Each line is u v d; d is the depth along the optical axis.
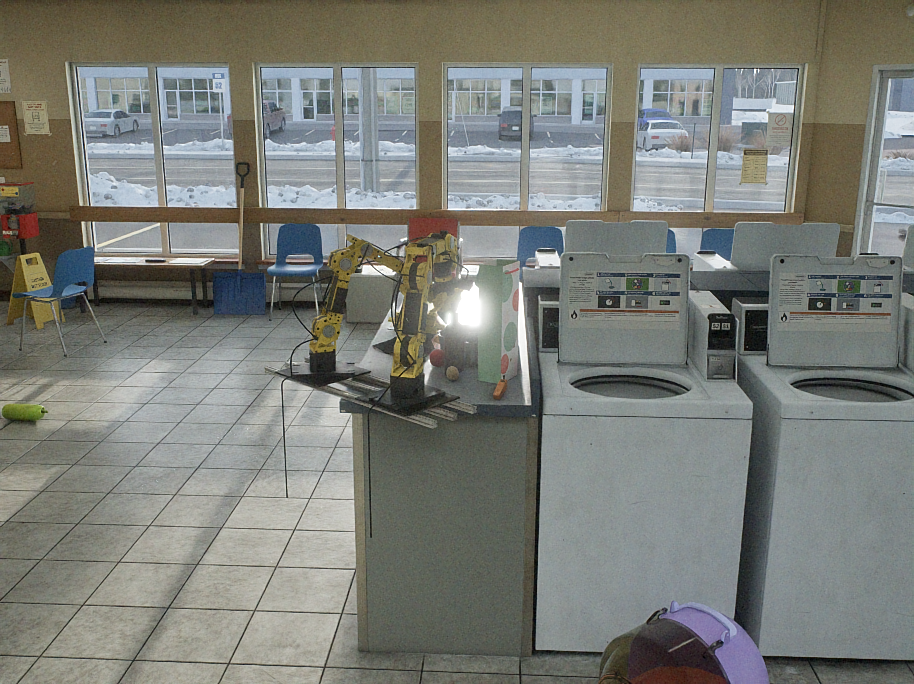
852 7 7.191
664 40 7.480
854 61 7.250
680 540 2.922
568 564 2.966
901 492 2.856
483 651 3.066
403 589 3.022
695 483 2.869
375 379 2.989
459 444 2.879
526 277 3.697
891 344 3.186
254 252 8.127
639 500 2.895
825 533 2.903
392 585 3.021
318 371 3.002
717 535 2.911
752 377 3.139
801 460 2.844
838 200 7.536
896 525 2.885
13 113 7.907
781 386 2.957
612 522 2.919
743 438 2.823
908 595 2.945
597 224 4.053
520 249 7.812
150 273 8.230
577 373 3.151
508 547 2.962
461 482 2.912
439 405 2.813
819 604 2.968
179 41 7.695
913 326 3.123
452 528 2.955
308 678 2.944
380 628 3.065
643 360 3.220
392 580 3.016
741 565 3.240
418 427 2.872
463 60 7.608
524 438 2.862
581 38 7.512
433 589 3.016
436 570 2.998
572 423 2.841
